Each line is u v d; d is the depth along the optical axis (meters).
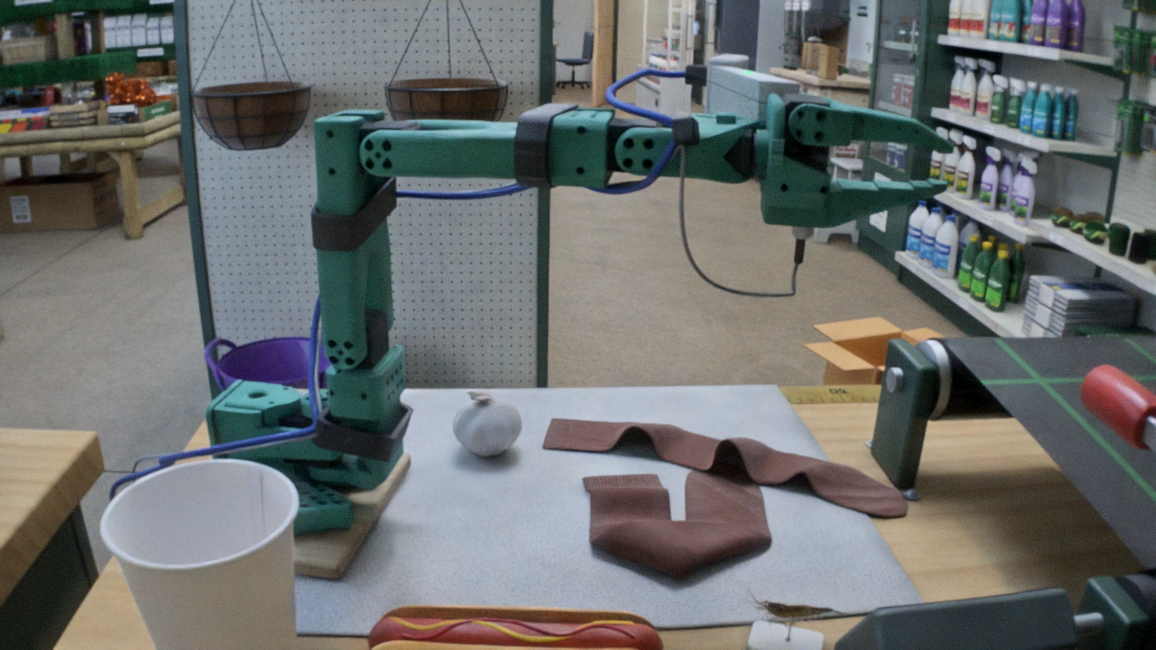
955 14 3.541
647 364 3.054
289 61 1.980
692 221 5.119
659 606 0.484
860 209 0.442
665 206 5.486
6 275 3.921
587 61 13.434
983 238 3.974
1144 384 0.540
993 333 3.194
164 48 6.158
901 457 0.603
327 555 0.501
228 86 1.914
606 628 0.422
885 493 0.600
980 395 0.585
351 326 0.480
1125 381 0.336
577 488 0.604
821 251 4.569
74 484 0.575
